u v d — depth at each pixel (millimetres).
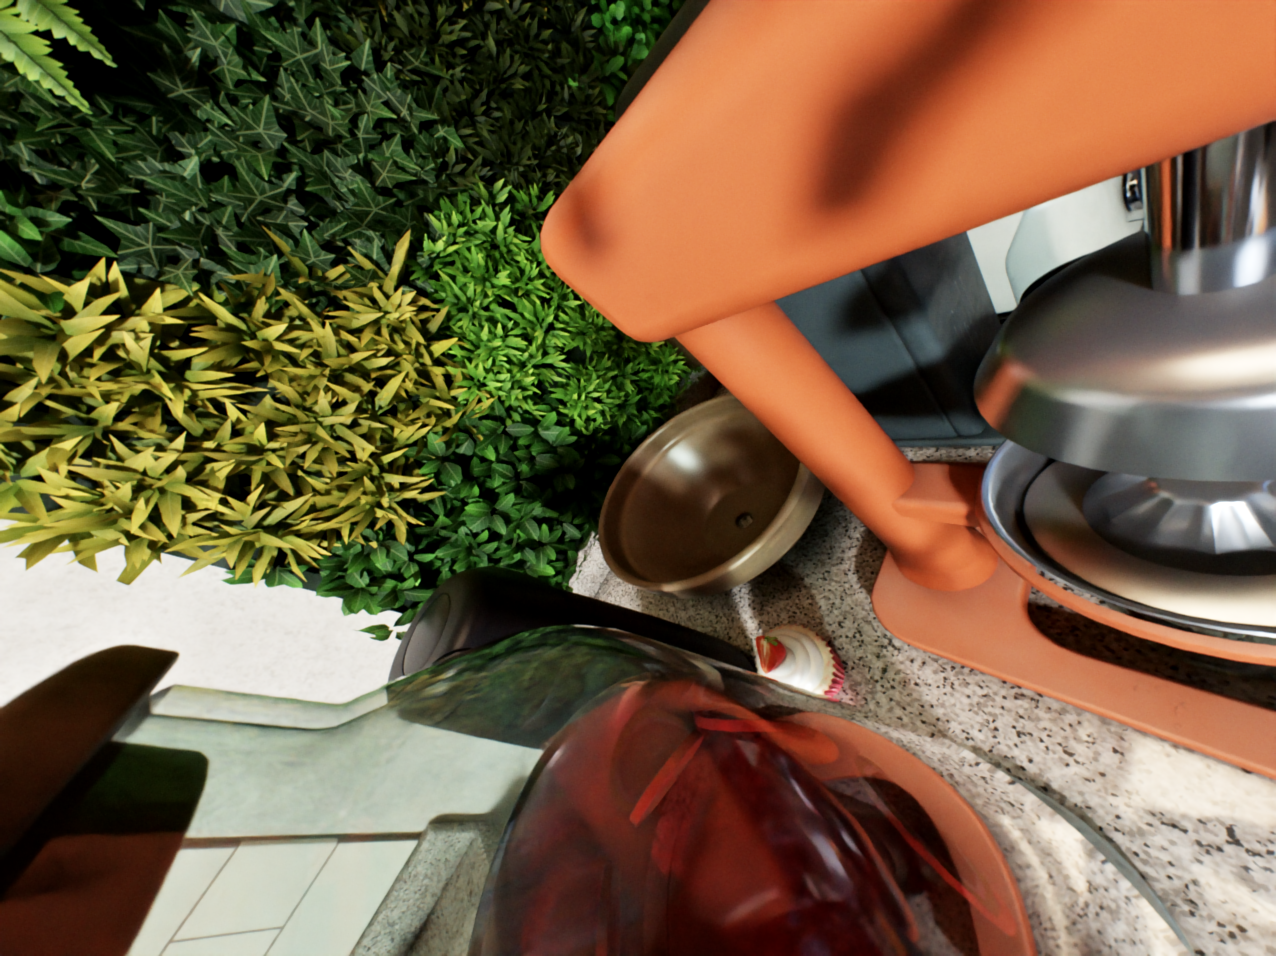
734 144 75
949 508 202
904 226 76
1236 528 130
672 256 107
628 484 550
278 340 373
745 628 416
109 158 320
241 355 360
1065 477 184
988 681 270
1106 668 224
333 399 389
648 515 539
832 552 399
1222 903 178
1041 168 60
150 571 374
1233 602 133
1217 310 78
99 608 358
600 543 476
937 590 301
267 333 362
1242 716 188
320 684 453
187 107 343
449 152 438
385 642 486
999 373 112
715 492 547
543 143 508
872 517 241
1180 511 137
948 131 60
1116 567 156
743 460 518
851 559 382
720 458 537
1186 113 50
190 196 346
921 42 53
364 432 427
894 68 57
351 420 400
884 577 331
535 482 569
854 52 57
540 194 506
